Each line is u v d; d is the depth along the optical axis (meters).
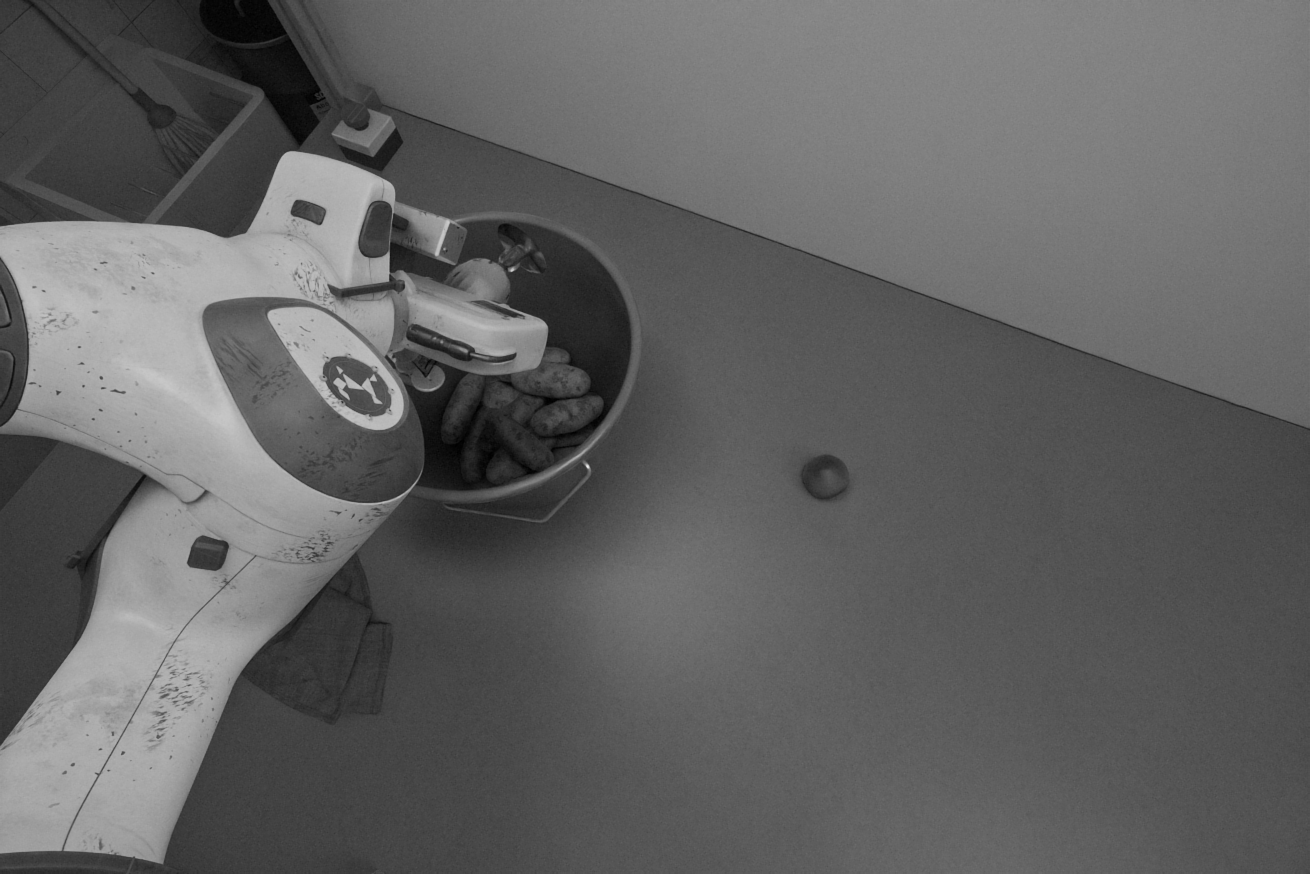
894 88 0.660
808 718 0.735
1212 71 0.536
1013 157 0.674
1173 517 0.811
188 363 0.244
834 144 0.755
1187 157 0.603
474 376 0.814
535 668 0.756
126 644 0.266
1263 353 0.770
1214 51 0.523
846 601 0.779
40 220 1.708
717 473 0.836
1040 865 0.684
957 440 0.848
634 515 0.818
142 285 0.245
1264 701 0.738
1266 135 0.562
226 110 1.738
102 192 1.685
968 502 0.819
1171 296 0.749
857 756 0.721
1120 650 0.757
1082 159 0.645
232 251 0.289
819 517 0.815
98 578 0.288
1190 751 0.721
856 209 0.832
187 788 0.248
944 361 0.888
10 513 0.826
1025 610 0.773
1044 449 0.843
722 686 0.747
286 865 0.690
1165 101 0.569
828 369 0.885
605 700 0.743
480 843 0.695
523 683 0.750
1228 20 0.503
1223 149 0.585
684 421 0.861
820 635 0.766
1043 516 0.812
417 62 0.930
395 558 0.802
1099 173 0.651
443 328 0.400
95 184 1.663
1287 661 0.752
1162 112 0.578
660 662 0.757
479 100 0.949
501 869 0.687
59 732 0.230
